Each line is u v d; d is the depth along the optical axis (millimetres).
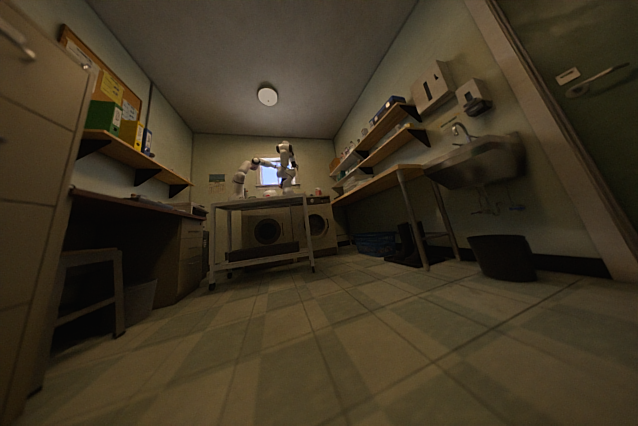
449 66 1256
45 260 495
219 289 1360
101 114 1084
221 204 1534
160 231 1232
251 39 1575
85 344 773
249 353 561
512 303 634
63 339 855
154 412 402
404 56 1646
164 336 746
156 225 1234
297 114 2678
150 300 1008
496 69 1005
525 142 913
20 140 463
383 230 2164
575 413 294
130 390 477
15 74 463
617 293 607
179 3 1278
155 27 1396
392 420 321
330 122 3003
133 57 1588
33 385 511
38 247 482
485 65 1053
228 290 1298
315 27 1551
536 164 881
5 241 424
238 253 1502
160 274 1165
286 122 2835
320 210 2308
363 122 2429
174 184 2036
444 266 1158
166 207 1122
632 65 667
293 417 350
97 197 655
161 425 370
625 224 687
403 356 464
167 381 491
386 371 425
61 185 547
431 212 1487
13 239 438
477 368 400
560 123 798
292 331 651
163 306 1124
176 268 1201
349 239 2993
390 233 1753
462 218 1246
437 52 1334
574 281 729
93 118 1064
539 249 892
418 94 1405
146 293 984
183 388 459
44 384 549
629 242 663
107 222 1128
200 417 376
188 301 1172
